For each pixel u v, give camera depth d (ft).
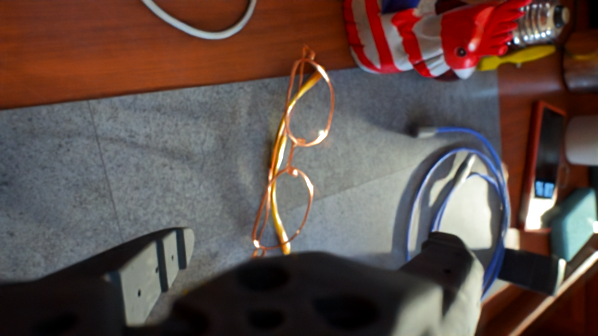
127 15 0.630
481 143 1.277
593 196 1.724
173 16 0.673
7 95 0.547
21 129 0.556
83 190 0.608
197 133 0.709
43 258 0.583
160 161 0.674
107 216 0.631
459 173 1.169
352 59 0.923
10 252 0.559
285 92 0.815
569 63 1.562
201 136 0.714
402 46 0.801
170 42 0.673
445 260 0.257
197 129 0.709
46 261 0.586
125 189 0.644
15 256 0.563
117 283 0.249
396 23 0.786
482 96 1.260
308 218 0.875
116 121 0.629
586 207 1.684
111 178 0.630
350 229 0.955
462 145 1.213
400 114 1.032
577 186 1.794
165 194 0.683
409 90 1.047
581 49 1.528
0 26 0.537
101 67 0.613
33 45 0.560
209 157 0.726
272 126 0.802
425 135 1.046
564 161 1.687
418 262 0.252
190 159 0.705
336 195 0.920
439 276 0.232
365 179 0.973
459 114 1.192
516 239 1.478
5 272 0.557
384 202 1.020
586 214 1.690
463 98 1.198
